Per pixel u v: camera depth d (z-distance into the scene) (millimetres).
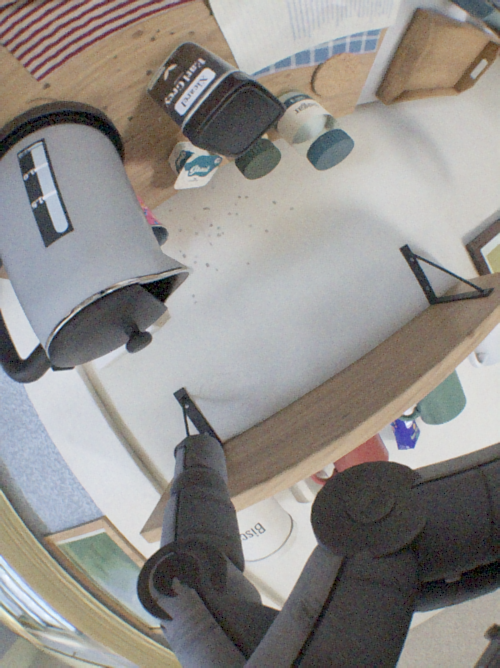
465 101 361
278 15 117
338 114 360
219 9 96
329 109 336
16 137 110
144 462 441
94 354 192
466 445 417
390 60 230
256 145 261
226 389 428
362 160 397
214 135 178
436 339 275
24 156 114
